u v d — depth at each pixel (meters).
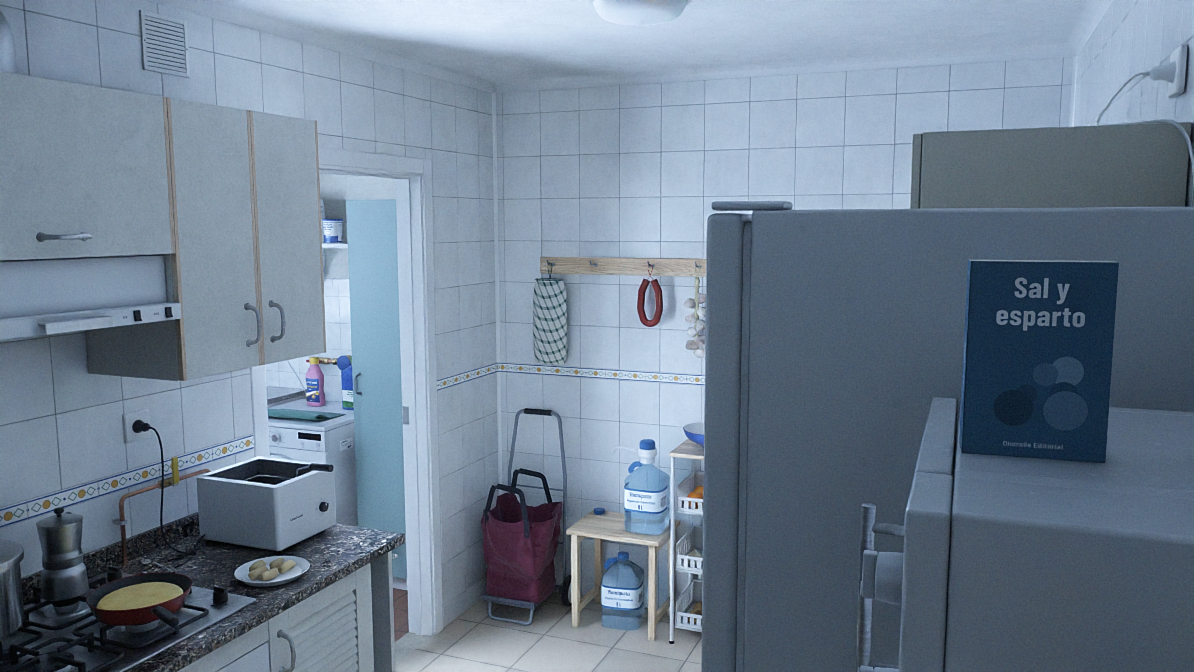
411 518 4.032
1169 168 1.552
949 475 0.739
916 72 3.639
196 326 2.314
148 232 2.166
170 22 2.600
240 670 2.188
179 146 2.239
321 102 3.219
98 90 2.027
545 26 3.100
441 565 4.108
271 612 2.232
